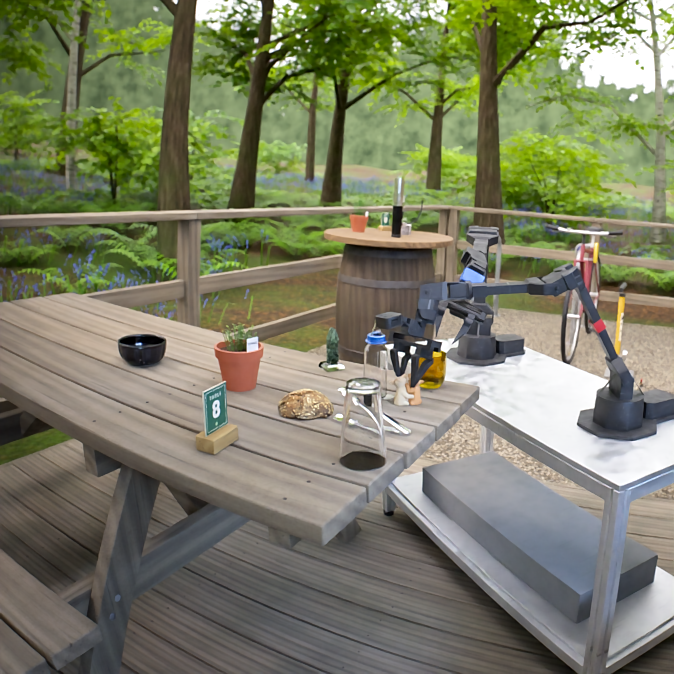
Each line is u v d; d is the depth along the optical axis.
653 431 1.400
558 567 1.436
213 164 17.150
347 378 1.408
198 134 9.591
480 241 1.792
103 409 0.977
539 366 1.925
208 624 1.259
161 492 1.860
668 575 1.556
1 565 0.741
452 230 6.062
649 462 1.240
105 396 1.051
